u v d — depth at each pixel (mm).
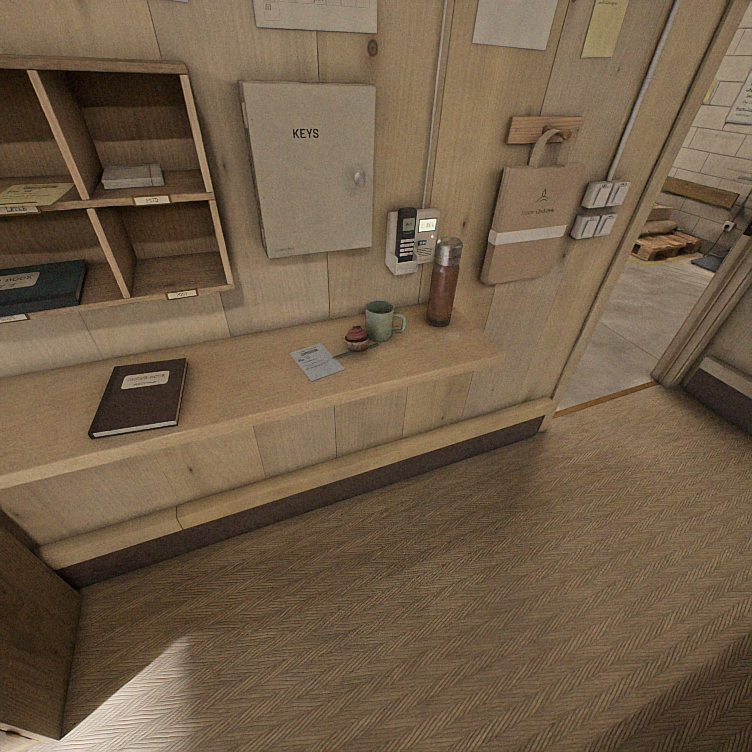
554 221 1163
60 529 1249
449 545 1598
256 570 1492
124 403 821
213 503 1401
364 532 1629
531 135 1025
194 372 938
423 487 1812
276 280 1015
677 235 4369
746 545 1647
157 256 863
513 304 1426
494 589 1471
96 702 1174
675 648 1342
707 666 1304
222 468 1364
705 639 1367
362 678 1244
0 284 698
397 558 1549
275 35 721
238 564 1507
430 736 1143
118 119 701
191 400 862
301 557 1538
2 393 857
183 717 1155
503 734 1152
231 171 827
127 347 971
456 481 1845
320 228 895
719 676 1284
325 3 718
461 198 1077
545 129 1021
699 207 4259
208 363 967
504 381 1711
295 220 862
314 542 1587
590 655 1316
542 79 962
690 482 1891
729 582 1524
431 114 912
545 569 1537
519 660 1298
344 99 757
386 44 795
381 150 918
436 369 982
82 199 603
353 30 758
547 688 1242
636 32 981
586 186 1221
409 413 1587
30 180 680
